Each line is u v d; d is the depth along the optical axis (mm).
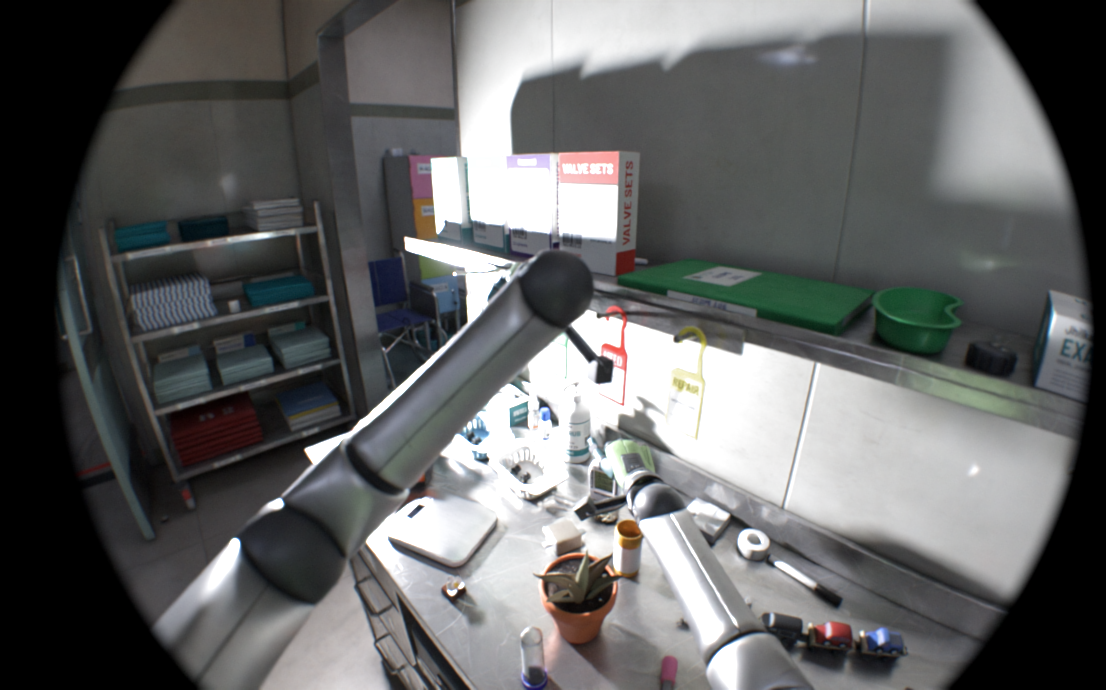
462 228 995
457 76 1156
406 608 872
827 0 538
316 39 1829
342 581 1638
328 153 1996
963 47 443
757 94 643
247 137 2207
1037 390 314
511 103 1031
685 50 703
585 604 579
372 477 359
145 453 2167
